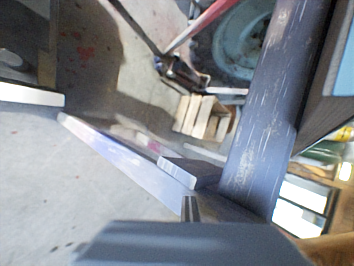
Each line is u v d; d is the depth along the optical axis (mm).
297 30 165
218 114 1225
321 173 3191
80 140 618
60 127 552
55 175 577
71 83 547
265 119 165
